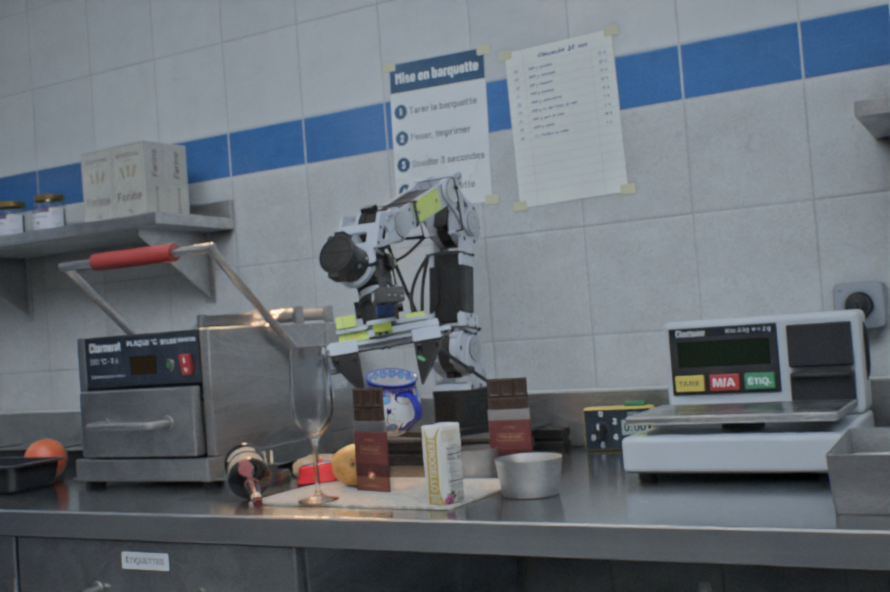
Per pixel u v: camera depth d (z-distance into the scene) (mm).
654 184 1858
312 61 2202
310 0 2202
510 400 1598
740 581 1794
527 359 1977
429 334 1598
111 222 2150
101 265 1816
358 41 2147
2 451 2290
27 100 2608
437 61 2059
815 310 1731
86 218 2268
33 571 1631
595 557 1177
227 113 2310
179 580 1491
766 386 1577
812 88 1730
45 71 2577
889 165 1676
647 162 1863
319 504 1440
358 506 1404
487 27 2009
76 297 2535
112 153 2221
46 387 2587
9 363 2649
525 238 1976
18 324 2632
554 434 1858
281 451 1867
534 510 1289
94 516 1543
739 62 1786
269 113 2256
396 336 1609
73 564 1590
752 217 1778
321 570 1439
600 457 1735
